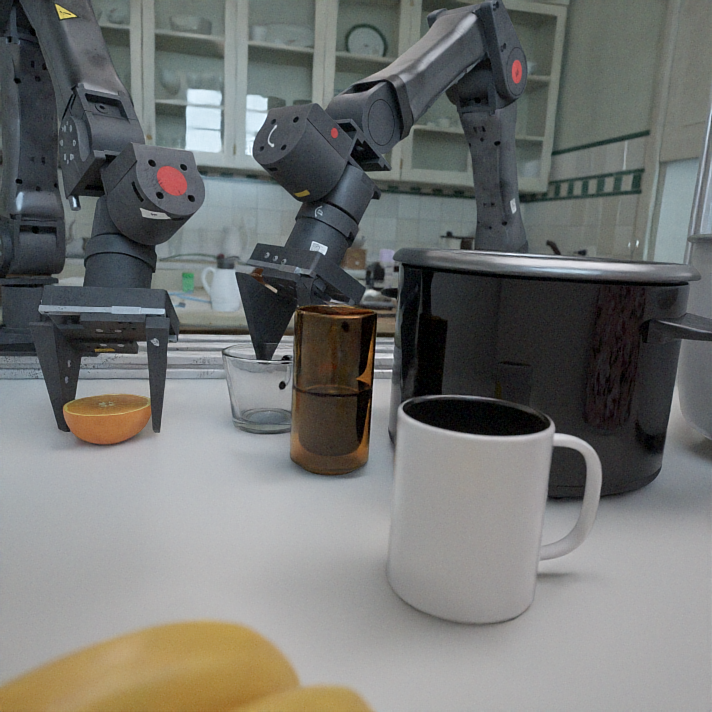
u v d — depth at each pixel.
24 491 0.427
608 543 0.399
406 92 0.616
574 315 0.424
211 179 3.722
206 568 0.344
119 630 0.287
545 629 0.306
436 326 0.471
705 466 0.555
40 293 0.756
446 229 4.064
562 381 0.433
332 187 0.564
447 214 4.082
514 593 0.308
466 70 0.709
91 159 0.521
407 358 0.506
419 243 4.081
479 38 0.702
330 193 0.583
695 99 2.660
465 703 0.254
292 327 1.815
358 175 0.588
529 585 0.316
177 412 0.627
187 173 0.518
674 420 0.702
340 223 0.580
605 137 3.327
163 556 0.354
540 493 0.306
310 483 0.468
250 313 0.618
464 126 0.801
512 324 0.434
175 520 0.398
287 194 3.835
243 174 3.756
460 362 0.458
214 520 0.401
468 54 0.695
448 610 0.306
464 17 0.689
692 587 0.352
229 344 0.850
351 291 0.580
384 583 0.339
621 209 3.177
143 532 0.380
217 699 0.145
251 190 3.785
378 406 0.691
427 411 0.356
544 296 0.425
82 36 0.591
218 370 0.771
